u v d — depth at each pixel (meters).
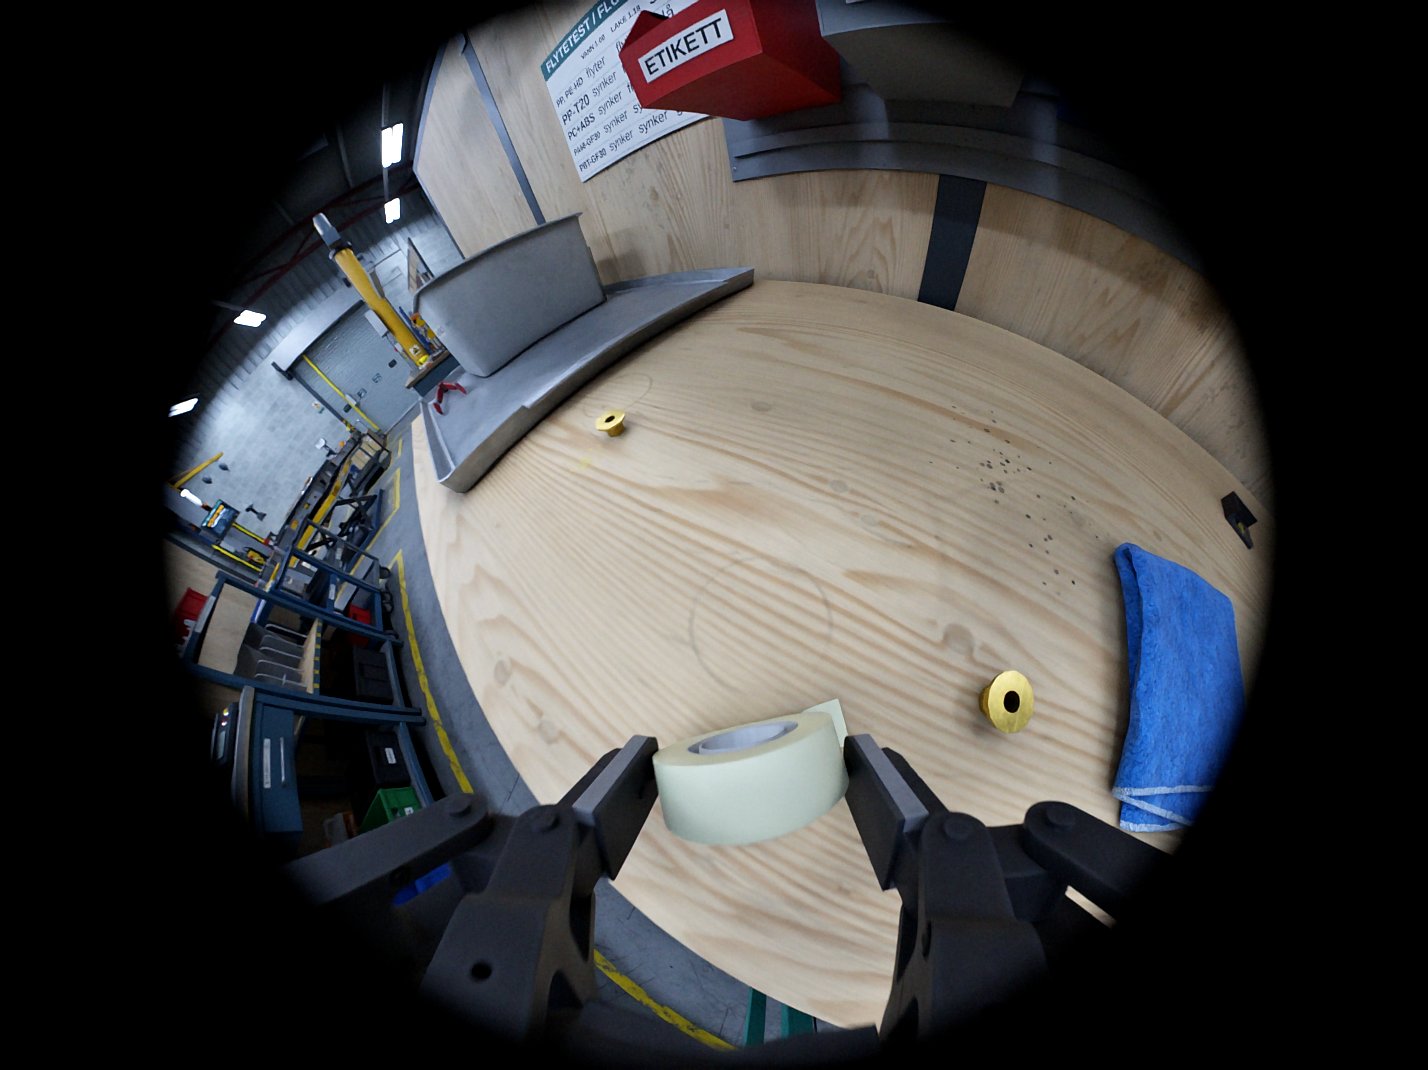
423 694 0.972
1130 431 0.116
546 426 0.238
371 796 0.411
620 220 0.421
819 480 0.147
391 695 0.842
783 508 0.142
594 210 0.414
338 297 2.125
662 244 0.442
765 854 0.066
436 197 0.465
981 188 0.126
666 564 0.137
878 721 0.085
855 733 0.084
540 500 0.181
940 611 0.100
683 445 0.180
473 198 0.450
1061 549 0.095
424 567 1.479
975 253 0.194
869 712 0.087
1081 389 0.154
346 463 1.938
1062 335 0.183
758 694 0.099
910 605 0.105
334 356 2.793
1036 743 0.059
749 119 0.171
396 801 0.455
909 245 0.241
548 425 0.238
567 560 0.149
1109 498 0.097
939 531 0.119
